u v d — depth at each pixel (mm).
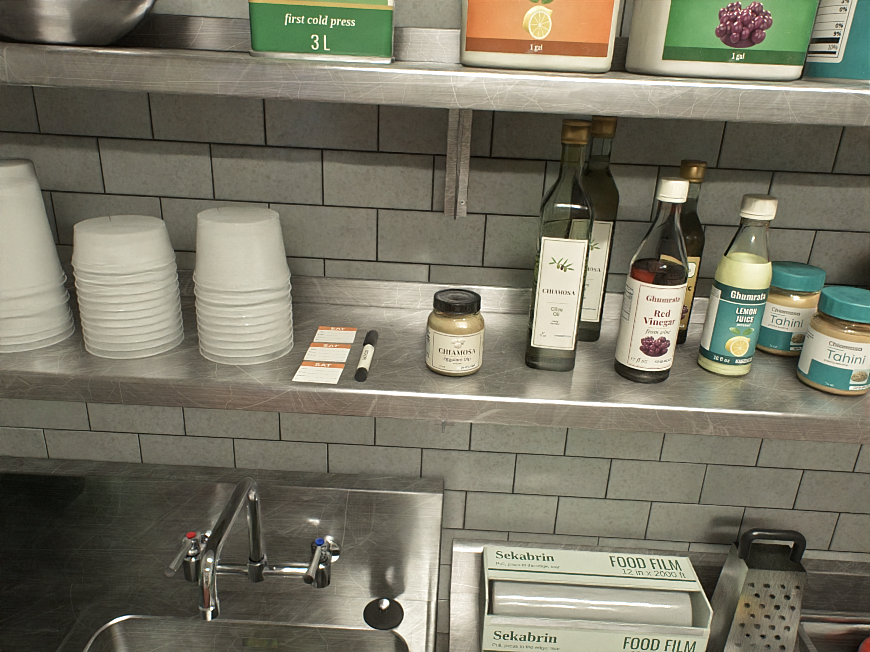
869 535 1168
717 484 1139
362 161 958
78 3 683
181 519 1135
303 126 943
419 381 800
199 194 982
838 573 1168
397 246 1002
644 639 1056
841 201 961
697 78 707
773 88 643
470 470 1143
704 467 1128
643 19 736
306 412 786
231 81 654
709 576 1178
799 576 1006
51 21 689
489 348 898
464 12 701
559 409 775
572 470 1137
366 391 775
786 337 902
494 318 1000
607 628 1049
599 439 1114
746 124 926
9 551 1169
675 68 695
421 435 1120
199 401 784
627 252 996
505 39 690
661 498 1153
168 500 1122
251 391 777
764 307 823
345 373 811
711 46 684
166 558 1167
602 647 1064
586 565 1118
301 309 998
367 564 1160
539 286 802
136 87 658
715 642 1081
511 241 995
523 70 714
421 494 1105
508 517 1176
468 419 783
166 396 783
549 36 684
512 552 1138
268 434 1127
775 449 1111
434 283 1009
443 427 1019
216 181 974
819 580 1174
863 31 699
